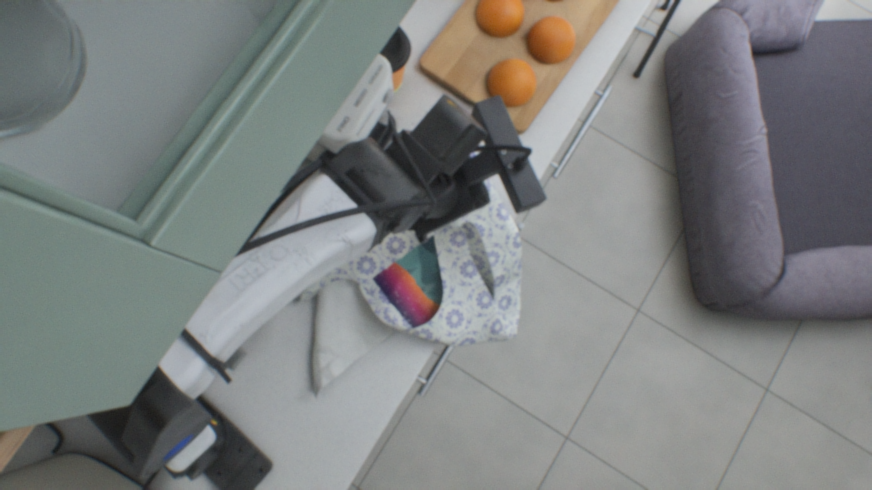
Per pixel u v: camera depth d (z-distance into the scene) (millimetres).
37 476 641
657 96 1834
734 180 1496
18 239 130
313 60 214
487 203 607
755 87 1556
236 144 197
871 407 1665
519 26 855
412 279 788
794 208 1646
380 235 462
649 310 1707
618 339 1689
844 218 1643
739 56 1553
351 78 259
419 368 785
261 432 766
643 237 1748
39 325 154
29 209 127
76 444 759
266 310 402
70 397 192
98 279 167
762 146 1511
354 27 230
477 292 775
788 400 1665
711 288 1574
